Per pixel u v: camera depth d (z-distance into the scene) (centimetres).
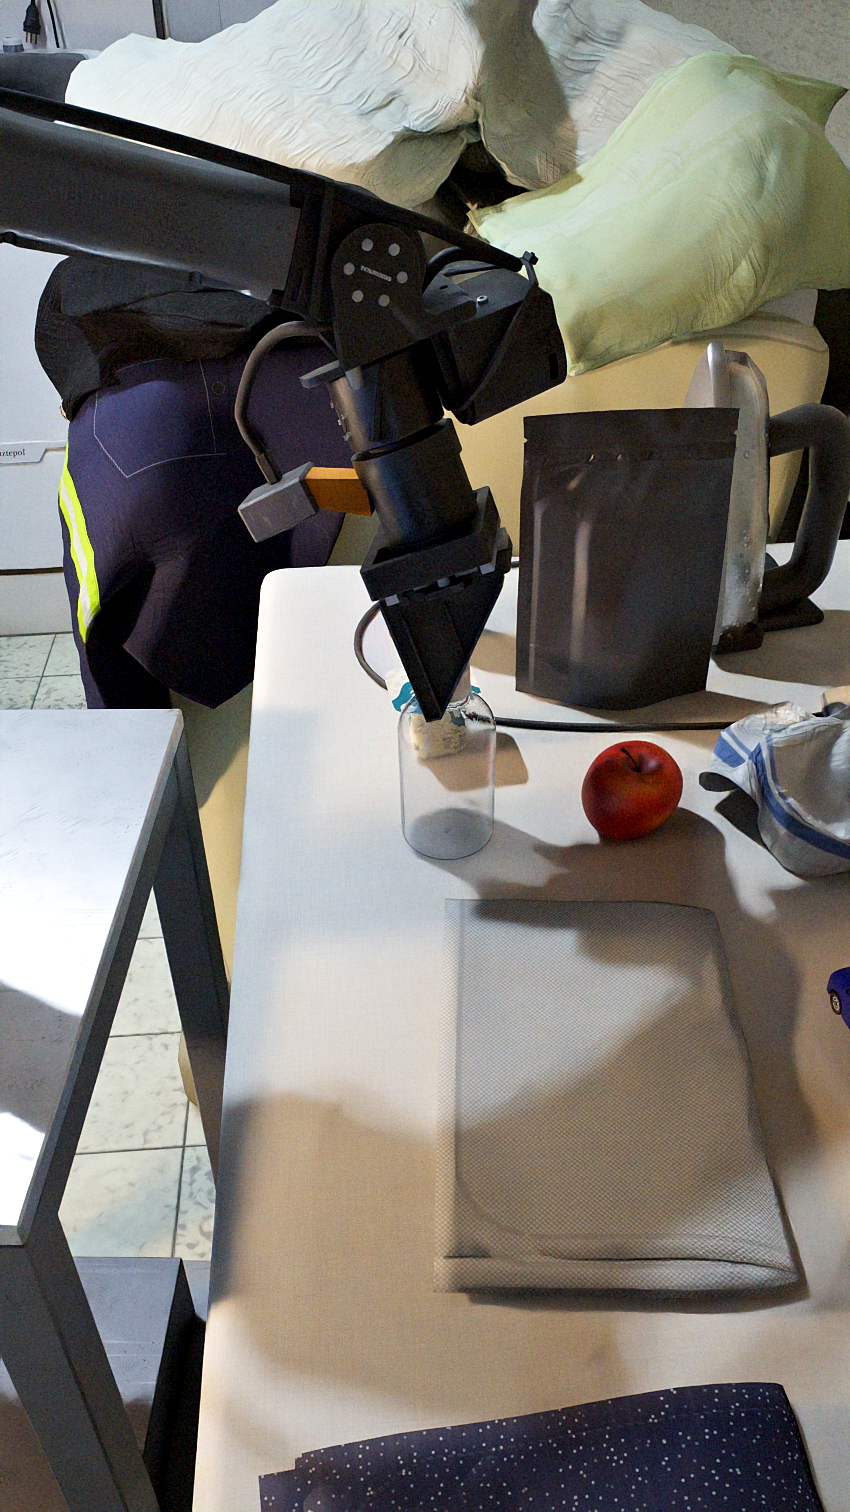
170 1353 117.4
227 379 112.9
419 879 78.9
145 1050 175.6
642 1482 48.5
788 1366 53.5
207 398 112.7
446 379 66.9
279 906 77.2
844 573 109.7
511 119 117.1
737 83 110.7
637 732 91.2
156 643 117.0
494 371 65.7
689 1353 54.0
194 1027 106.1
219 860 149.1
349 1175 61.6
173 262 58.3
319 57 112.8
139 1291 119.6
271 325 114.8
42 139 53.9
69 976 69.2
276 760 89.5
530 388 68.0
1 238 55.6
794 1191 60.3
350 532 125.8
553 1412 50.9
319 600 108.0
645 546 86.3
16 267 222.3
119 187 55.5
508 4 117.1
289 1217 59.8
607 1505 48.1
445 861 80.2
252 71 112.9
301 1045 68.3
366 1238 58.8
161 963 189.1
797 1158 61.8
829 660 98.4
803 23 144.5
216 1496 50.0
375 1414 52.3
